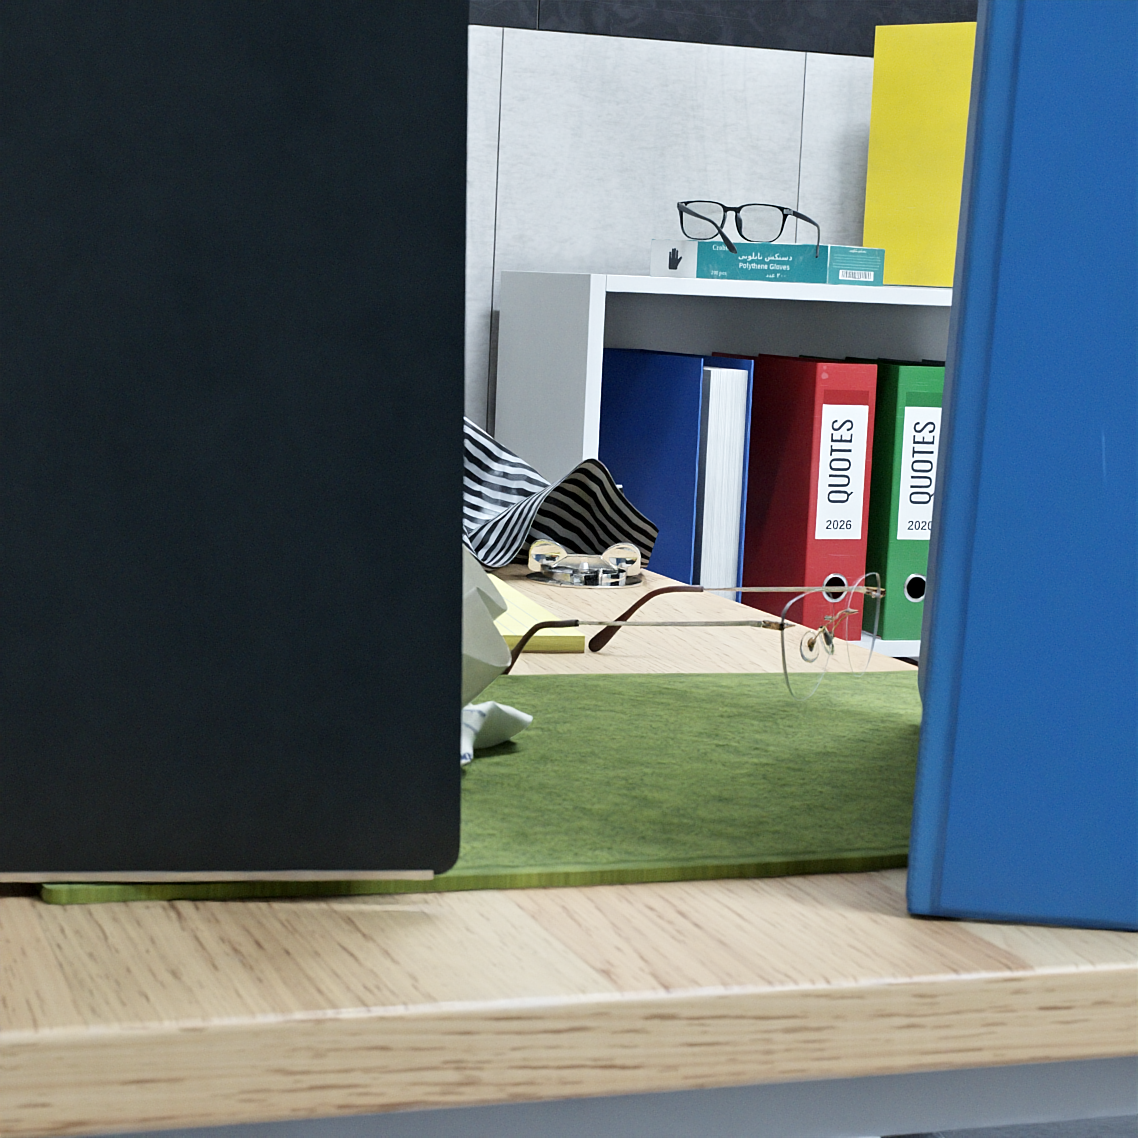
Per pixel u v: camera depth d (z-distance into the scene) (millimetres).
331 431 603
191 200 593
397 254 599
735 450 2691
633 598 1246
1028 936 620
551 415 2707
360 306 600
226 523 604
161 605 605
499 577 1308
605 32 2919
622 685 951
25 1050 508
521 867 651
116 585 603
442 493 608
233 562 605
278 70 591
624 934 604
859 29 3030
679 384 2694
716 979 569
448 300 602
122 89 588
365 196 597
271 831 615
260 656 609
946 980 582
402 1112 576
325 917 608
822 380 2704
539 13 2889
